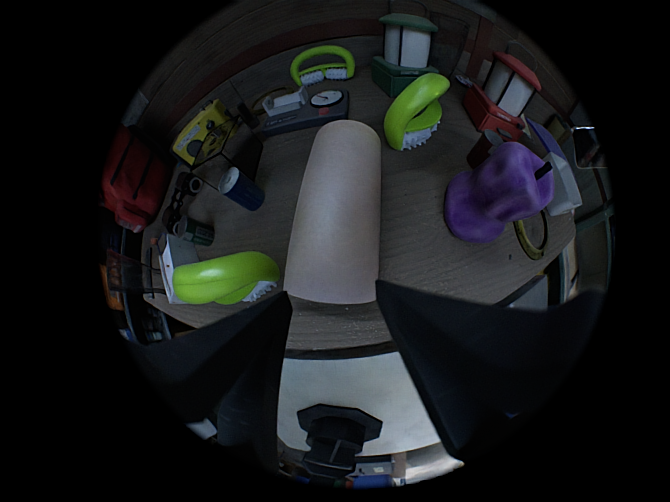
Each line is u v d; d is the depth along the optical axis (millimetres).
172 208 190
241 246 183
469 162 185
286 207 191
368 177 122
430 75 114
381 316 152
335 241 100
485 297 144
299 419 182
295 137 223
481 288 148
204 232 169
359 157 121
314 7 89
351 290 96
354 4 93
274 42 165
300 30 153
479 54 176
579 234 301
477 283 150
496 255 155
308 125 216
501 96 122
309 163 130
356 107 232
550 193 59
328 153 120
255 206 186
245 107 198
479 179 112
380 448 133
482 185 109
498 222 117
